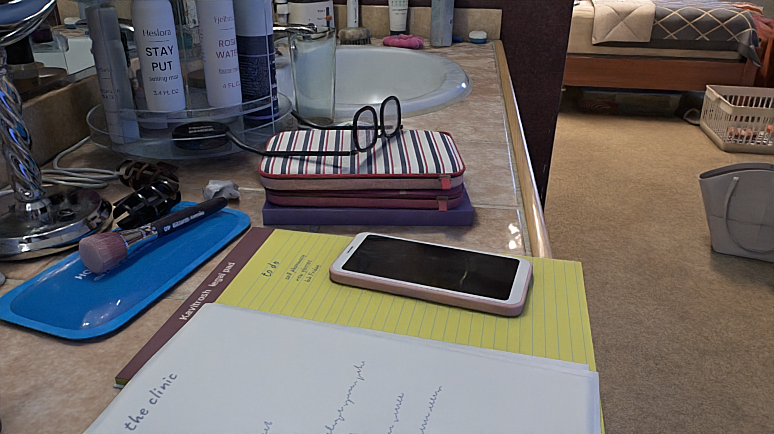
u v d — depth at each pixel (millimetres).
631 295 1952
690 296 1951
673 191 2713
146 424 348
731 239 2175
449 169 572
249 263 507
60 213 548
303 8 1371
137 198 541
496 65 1252
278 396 364
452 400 361
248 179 687
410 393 367
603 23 3436
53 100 728
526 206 627
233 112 788
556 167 2960
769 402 1523
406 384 374
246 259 513
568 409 356
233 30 672
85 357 408
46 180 669
